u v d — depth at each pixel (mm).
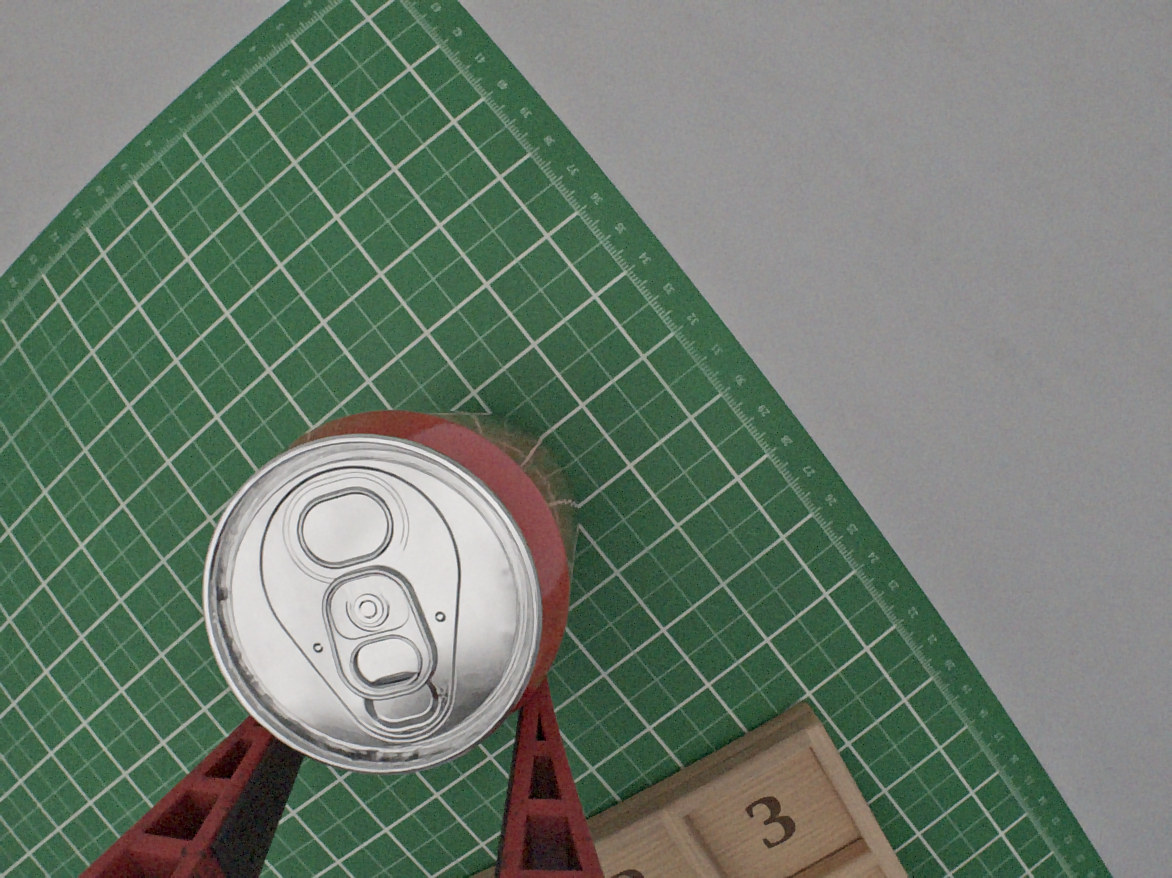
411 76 214
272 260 218
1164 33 211
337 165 216
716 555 222
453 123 215
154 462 222
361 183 216
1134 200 216
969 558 224
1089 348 219
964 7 212
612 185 216
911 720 225
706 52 215
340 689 115
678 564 222
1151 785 228
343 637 114
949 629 223
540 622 111
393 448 112
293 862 231
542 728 130
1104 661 225
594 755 227
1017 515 223
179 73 216
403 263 218
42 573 225
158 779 229
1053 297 218
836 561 222
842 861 212
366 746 118
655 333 218
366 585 114
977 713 225
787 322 220
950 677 224
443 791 228
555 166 215
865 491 223
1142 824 229
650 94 216
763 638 224
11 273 219
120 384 221
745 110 216
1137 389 220
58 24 215
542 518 124
